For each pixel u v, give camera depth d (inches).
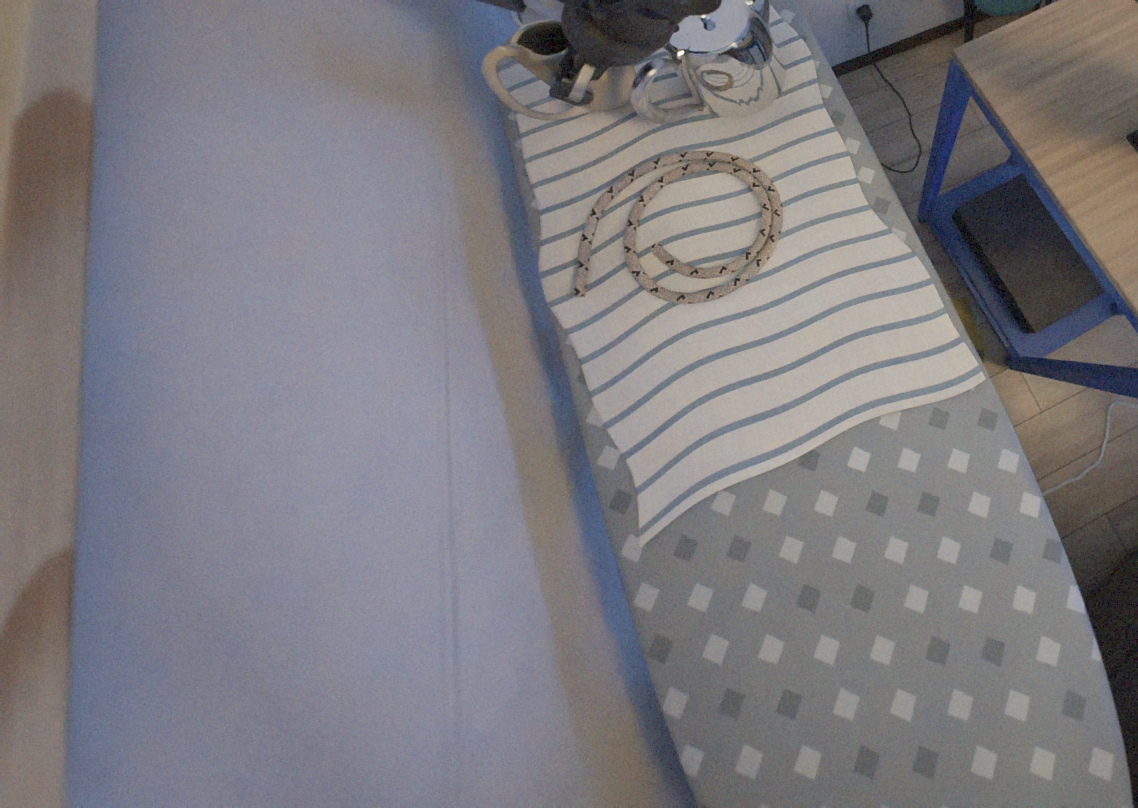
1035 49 25.20
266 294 14.65
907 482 19.97
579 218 23.42
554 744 16.91
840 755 17.21
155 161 13.54
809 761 17.15
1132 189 22.76
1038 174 23.18
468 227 23.93
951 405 20.92
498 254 25.13
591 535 22.74
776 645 18.20
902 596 18.72
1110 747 17.35
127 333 11.62
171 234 13.18
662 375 21.17
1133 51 25.22
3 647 4.62
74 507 5.33
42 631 4.84
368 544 14.33
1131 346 54.41
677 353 21.47
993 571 19.01
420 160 22.87
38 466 5.22
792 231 23.31
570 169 24.22
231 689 10.76
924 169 61.06
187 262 13.24
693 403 20.82
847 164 24.41
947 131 32.65
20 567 4.88
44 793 4.50
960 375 21.26
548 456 22.36
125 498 10.53
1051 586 18.87
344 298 16.78
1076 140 23.55
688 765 17.12
